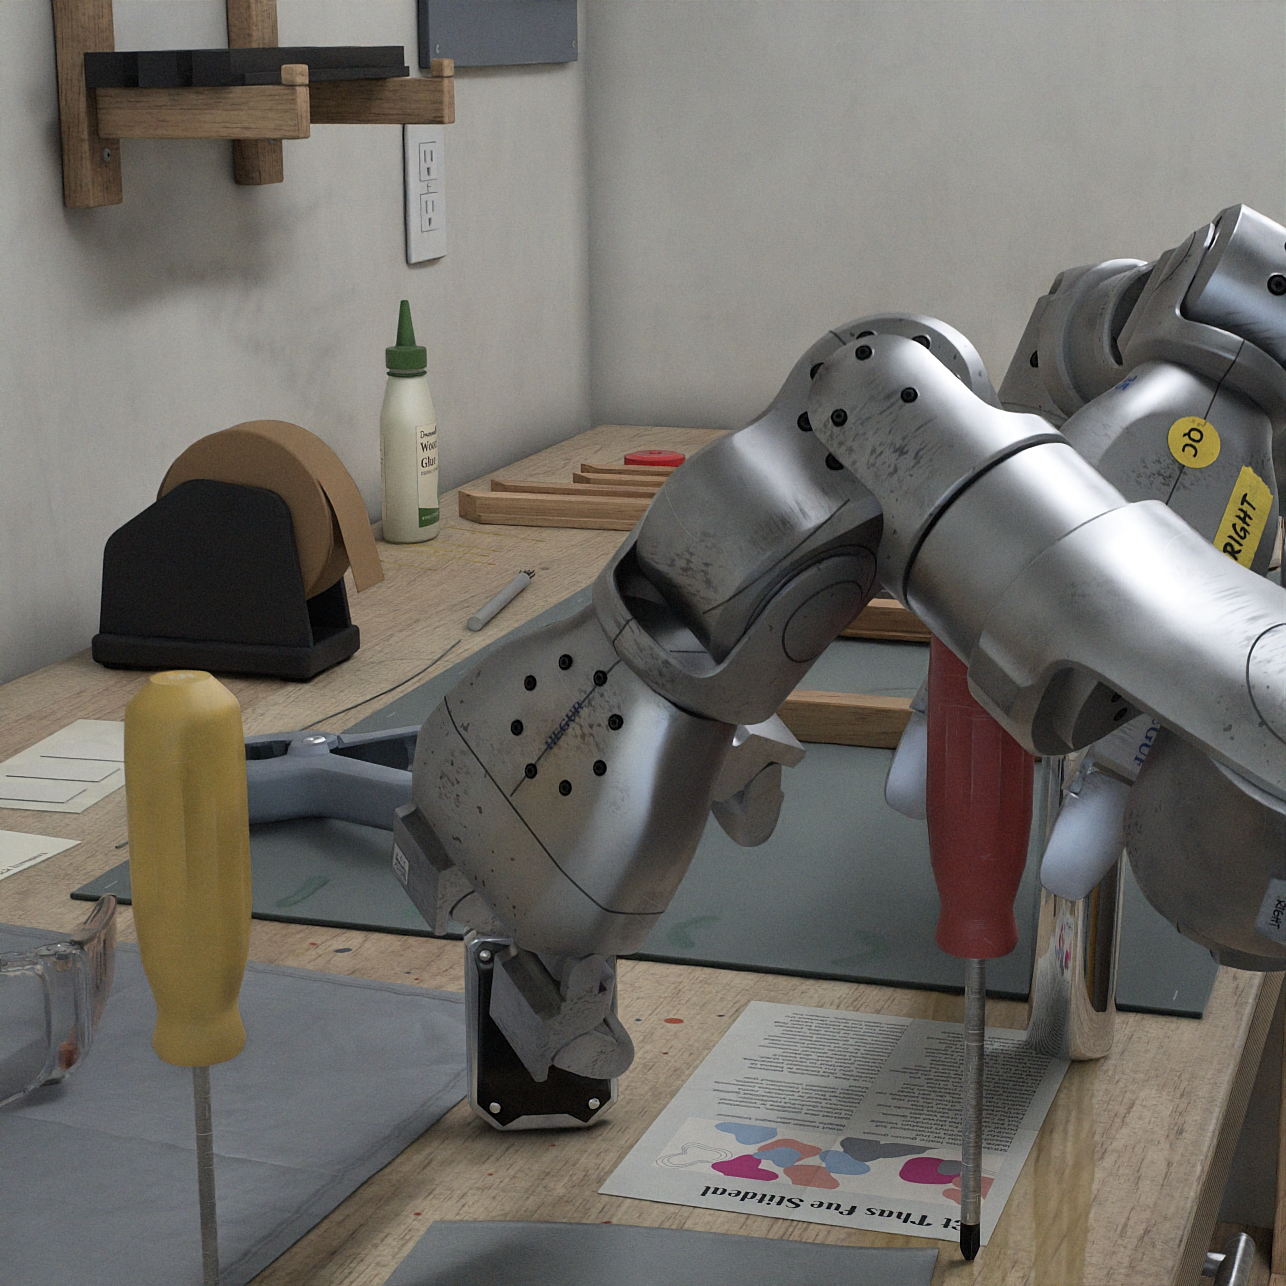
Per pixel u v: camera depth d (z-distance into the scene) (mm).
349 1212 835
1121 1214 828
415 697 1459
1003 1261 798
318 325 1911
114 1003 1012
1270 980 1063
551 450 2313
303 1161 868
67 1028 987
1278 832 604
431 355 2112
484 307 2213
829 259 2378
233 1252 806
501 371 2259
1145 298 950
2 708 1455
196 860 675
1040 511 648
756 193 2386
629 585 728
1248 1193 2450
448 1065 949
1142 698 615
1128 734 857
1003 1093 921
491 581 1774
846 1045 966
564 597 1723
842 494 674
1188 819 623
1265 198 2247
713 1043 970
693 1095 922
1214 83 2239
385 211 2010
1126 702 654
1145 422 870
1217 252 886
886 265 2363
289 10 1835
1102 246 2299
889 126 2334
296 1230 820
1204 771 613
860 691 1463
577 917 709
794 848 1187
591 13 2397
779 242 2389
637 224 2428
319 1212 832
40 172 1544
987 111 2304
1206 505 866
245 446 1497
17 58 1512
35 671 1538
